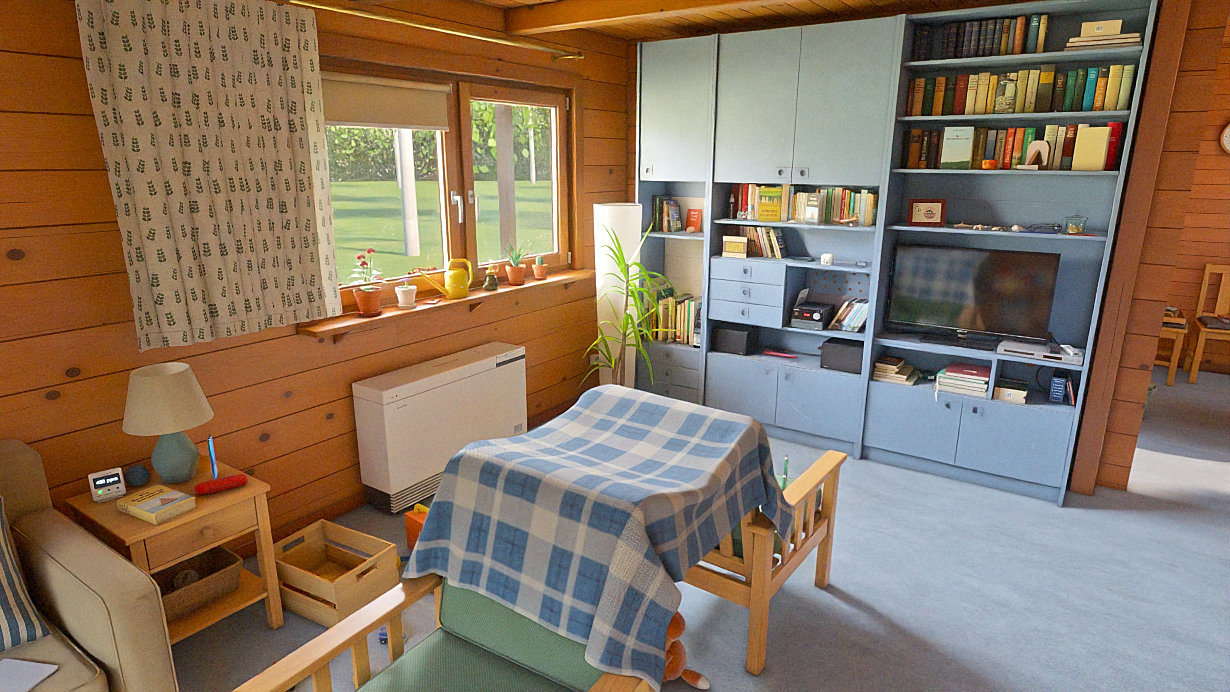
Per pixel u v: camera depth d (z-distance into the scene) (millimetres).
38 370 2295
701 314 4367
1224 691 2261
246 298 2612
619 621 1569
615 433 2141
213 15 2371
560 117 4287
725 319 4297
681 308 4579
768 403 4254
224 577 2447
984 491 3621
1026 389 3531
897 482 3719
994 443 3580
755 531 2167
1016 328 3566
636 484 1746
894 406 3827
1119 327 3358
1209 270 5493
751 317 4196
